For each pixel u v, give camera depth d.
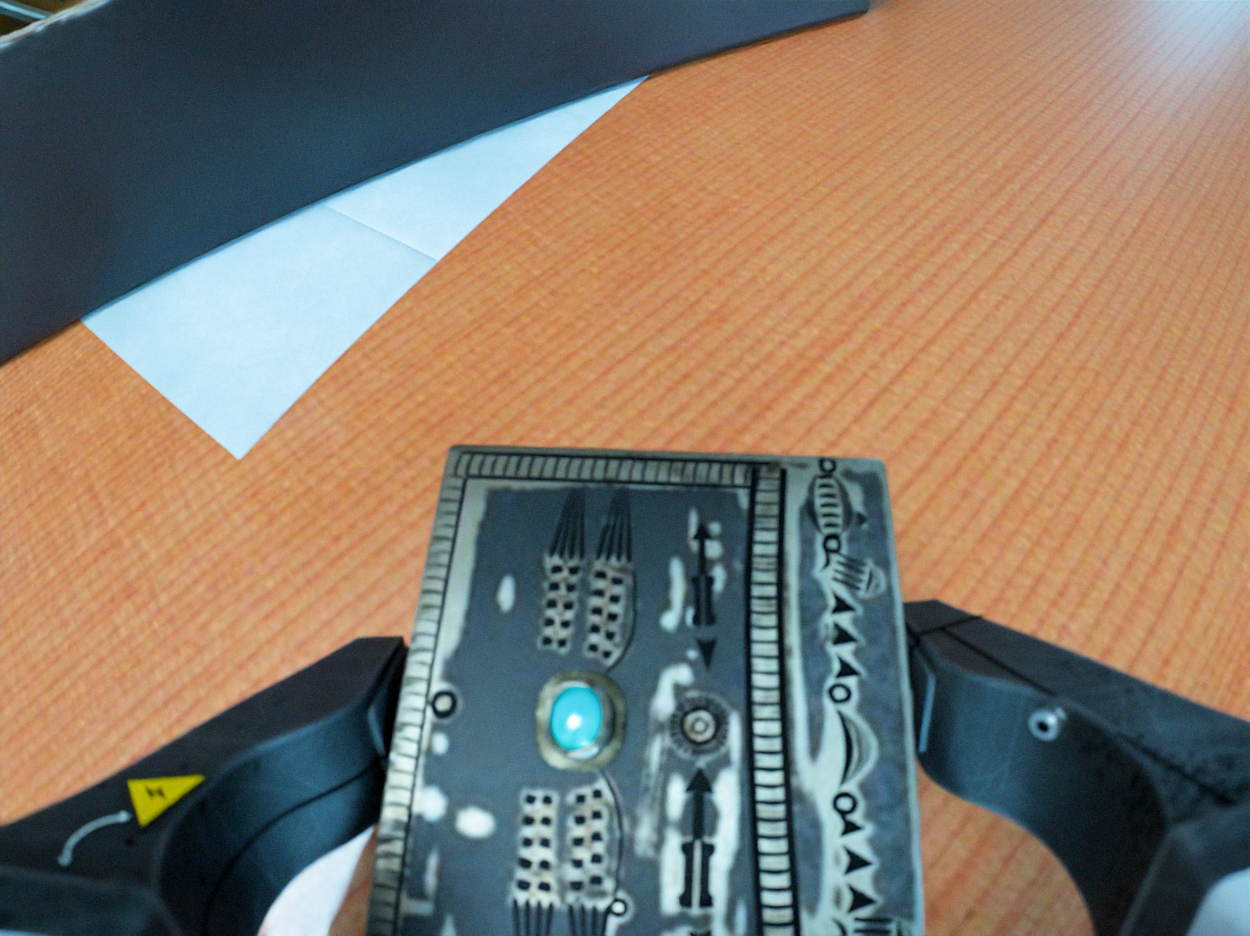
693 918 0.081
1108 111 0.212
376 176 0.200
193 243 0.180
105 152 0.146
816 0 0.223
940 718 0.091
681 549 0.106
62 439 0.158
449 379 0.161
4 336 0.164
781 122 0.206
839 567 0.104
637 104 0.213
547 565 0.106
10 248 0.148
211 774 0.072
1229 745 0.061
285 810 0.082
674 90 0.216
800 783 0.089
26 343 0.170
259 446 0.154
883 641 0.098
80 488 0.150
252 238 0.190
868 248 0.178
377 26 0.161
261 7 0.141
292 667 0.128
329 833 0.088
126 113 0.142
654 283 0.173
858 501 0.109
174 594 0.136
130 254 0.171
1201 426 0.147
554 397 0.157
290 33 0.150
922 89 0.215
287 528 0.143
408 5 0.160
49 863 0.055
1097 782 0.071
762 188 0.190
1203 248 0.178
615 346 0.164
